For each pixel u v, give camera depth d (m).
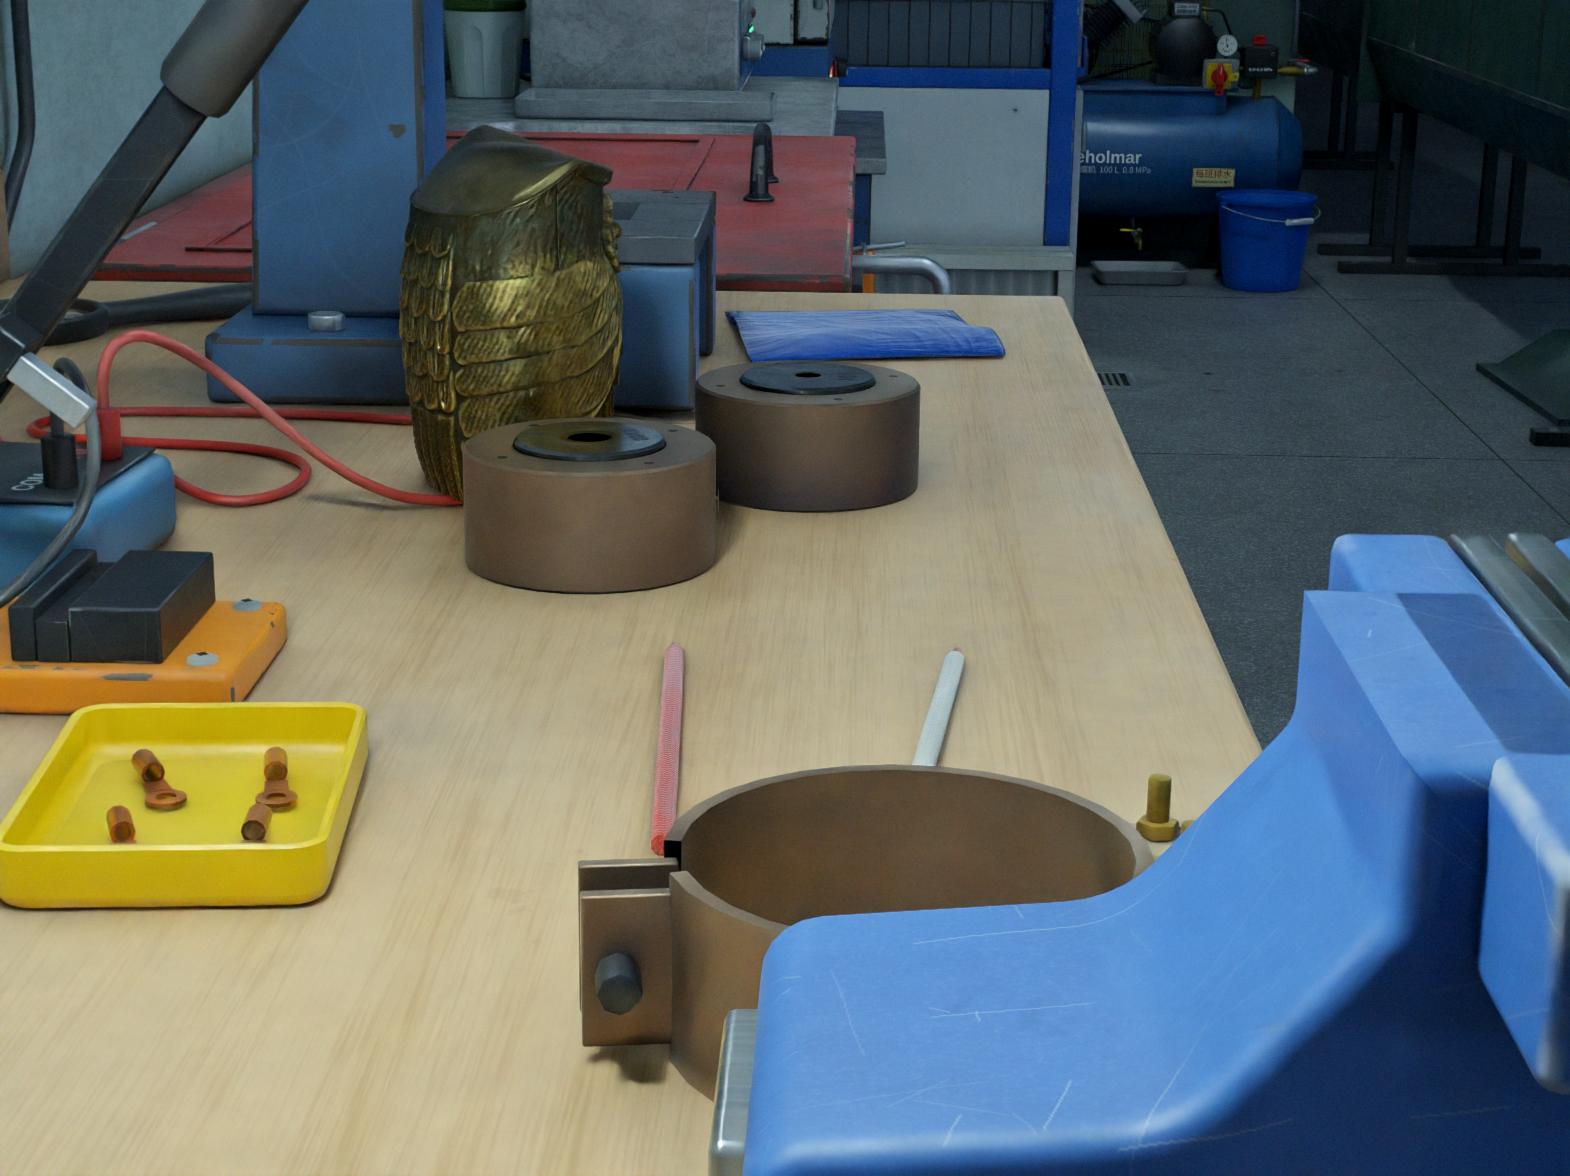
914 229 3.873
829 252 1.485
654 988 0.494
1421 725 0.317
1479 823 0.305
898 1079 0.339
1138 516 0.915
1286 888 0.341
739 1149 0.341
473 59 2.717
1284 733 0.380
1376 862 0.320
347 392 1.079
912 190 3.856
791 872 0.545
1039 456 1.005
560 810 0.629
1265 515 4.324
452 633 0.770
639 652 0.754
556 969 0.540
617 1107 0.481
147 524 0.835
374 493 0.936
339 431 1.035
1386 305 6.367
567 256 0.881
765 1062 0.353
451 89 2.833
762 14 3.115
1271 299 6.435
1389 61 6.610
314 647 0.755
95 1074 0.492
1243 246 6.510
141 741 0.656
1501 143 5.595
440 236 0.885
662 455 0.825
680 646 0.760
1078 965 0.368
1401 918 0.310
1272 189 6.703
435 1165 0.459
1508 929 0.294
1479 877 0.307
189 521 0.894
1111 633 0.777
